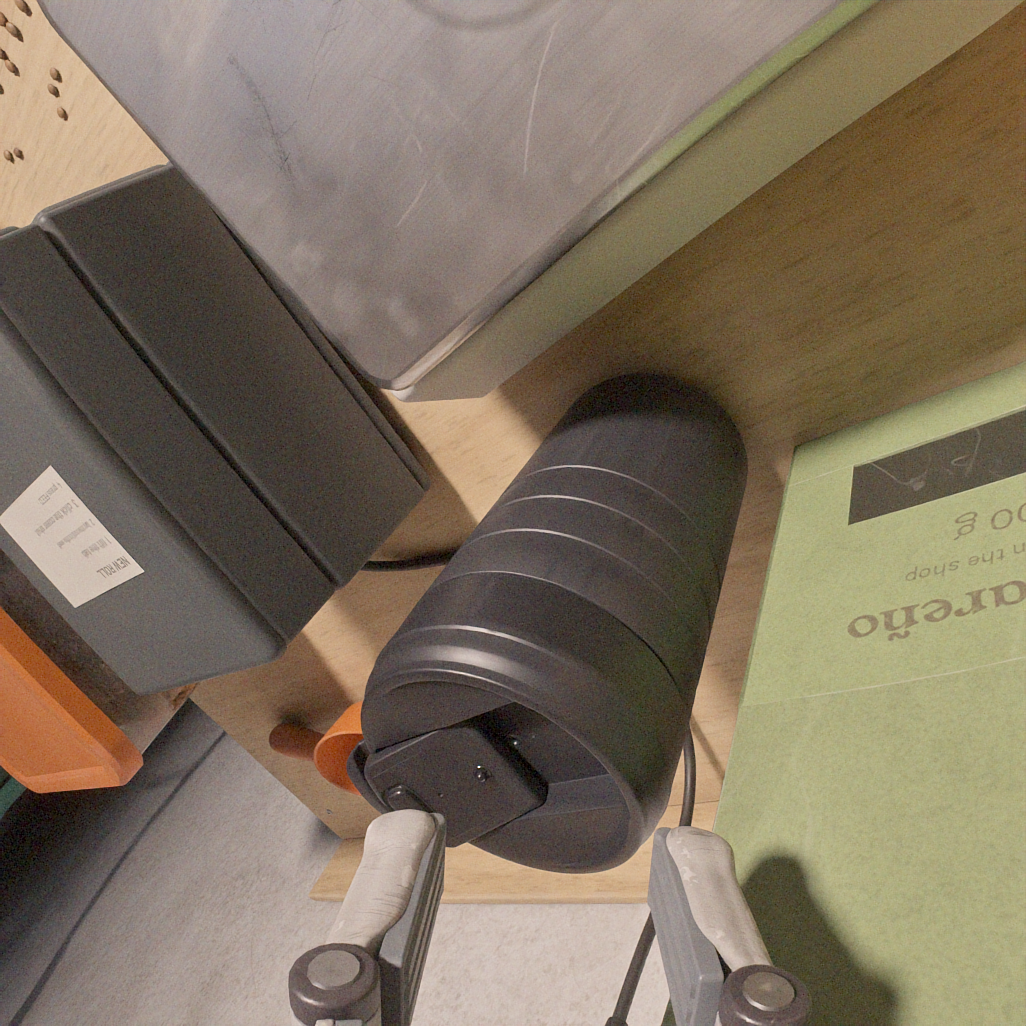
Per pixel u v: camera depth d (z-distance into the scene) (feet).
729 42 0.486
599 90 0.536
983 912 0.377
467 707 0.595
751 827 0.525
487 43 0.545
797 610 0.688
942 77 0.668
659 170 0.563
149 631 0.981
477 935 1.639
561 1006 1.336
